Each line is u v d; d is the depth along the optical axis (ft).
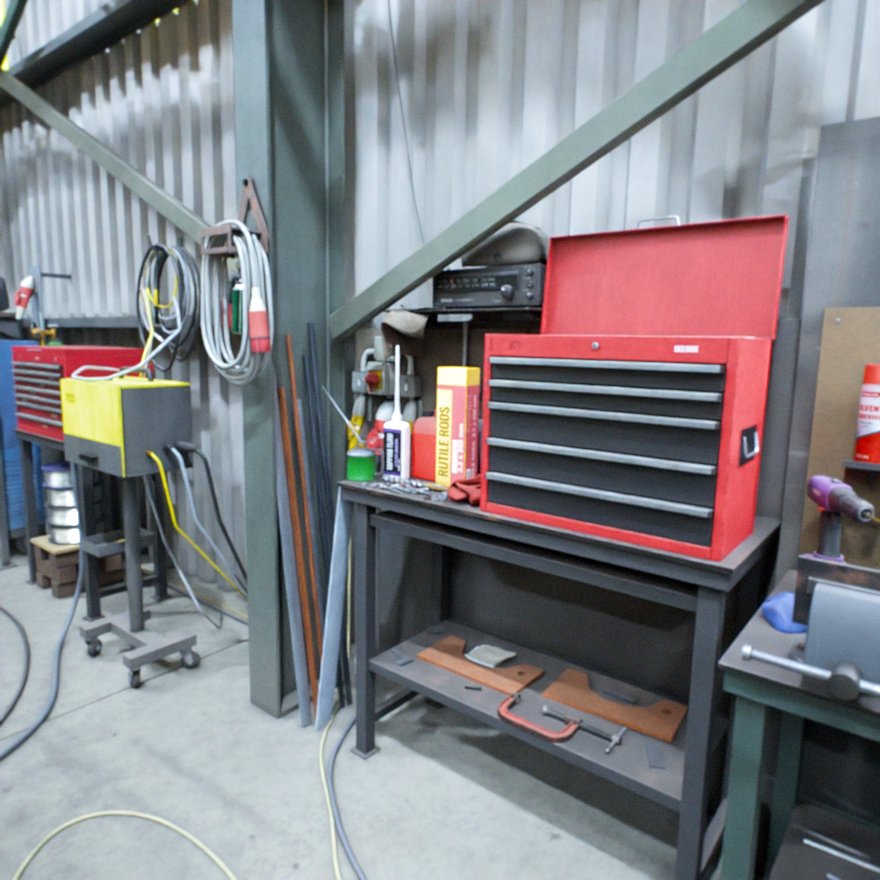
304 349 8.284
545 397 5.535
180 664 9.570
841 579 3.525
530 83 7.284
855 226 4.977
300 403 8.296
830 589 3.464
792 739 5.399
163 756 7.468
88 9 13.469
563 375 5.407
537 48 7.187
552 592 7.626
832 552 4.785
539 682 6.995
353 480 7.251
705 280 5.701
